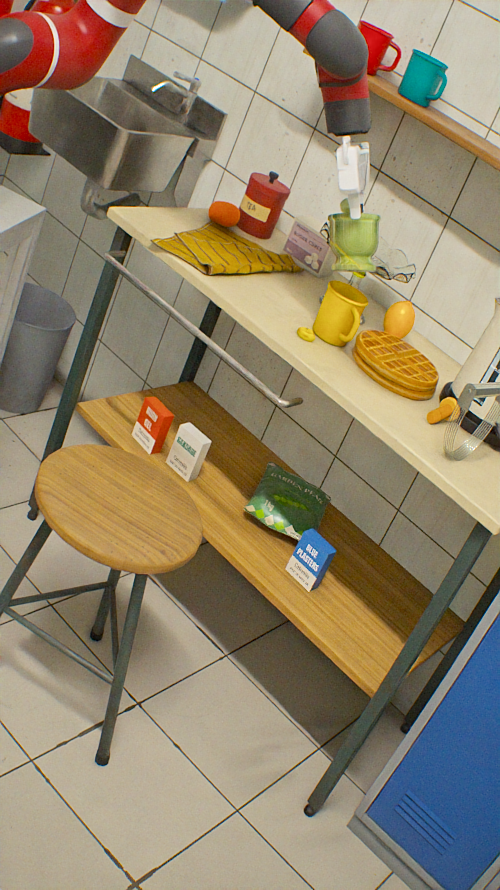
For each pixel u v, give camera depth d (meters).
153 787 1.790
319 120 2.168
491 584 2.016
